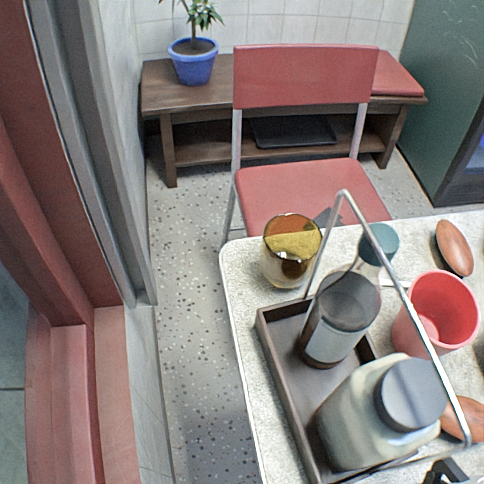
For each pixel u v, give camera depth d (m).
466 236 0.629
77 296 0.624
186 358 1.243
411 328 0.435
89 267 0.625
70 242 0.565
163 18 1.394
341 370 0.482
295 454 0.423
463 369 0.486
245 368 0.488
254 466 1.045
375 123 1.753
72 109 0.393
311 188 1.035
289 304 0.494
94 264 0.621
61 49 0.344
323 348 0.428
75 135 0.417
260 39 1.553
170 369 1.218
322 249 0.408
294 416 0.411
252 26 1.495
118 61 0.967
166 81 1.409
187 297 1.374
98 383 0.647
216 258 1.474
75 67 0.384
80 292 0.647
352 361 0.490
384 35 1.595
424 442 0.280
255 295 0.550
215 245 1.508
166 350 1.256
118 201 0.571
